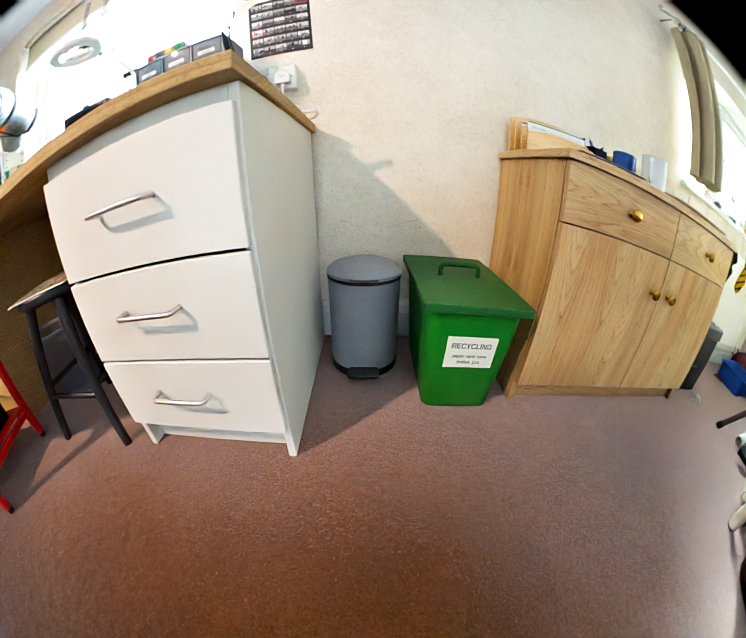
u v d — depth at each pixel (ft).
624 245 1.542
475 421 2.494
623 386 2.387
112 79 1.825
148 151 0.923
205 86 0.773
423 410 2.636
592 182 1.327
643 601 0.983
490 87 1.798
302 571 1.572
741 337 2.590
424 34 1.506
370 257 2.606
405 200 2.737
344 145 2.412
